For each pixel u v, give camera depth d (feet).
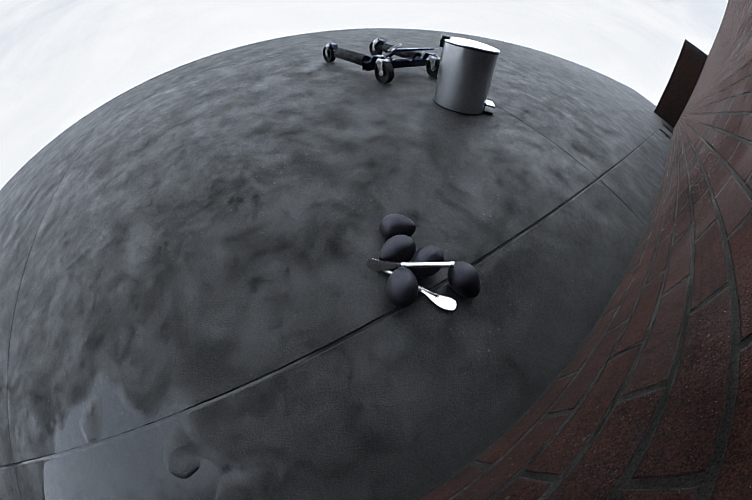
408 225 1.744
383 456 1.103
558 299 1.654
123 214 2.021
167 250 1.778
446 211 2.108
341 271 1.739
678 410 0.266
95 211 2.061
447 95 3.216
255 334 1.456
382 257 1.665
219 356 1.354
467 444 1.130
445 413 1.237
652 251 1.409
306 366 1.369
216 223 1.954
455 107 3.283
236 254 1.784
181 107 3.655
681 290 0.629
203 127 3.020
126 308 1.451
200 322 1.465
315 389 1.298
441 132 2.924
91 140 3.451
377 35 7.825
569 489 0.389
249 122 3.011
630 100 11.476
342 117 3.045
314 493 0.966
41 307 1.280
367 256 1.816
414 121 3.055
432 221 2.033
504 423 1.185
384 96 3.544
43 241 1.766
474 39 10.308
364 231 1.945
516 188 2.374
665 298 0.744
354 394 1.294
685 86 9.246
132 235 1.859
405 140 2.745
